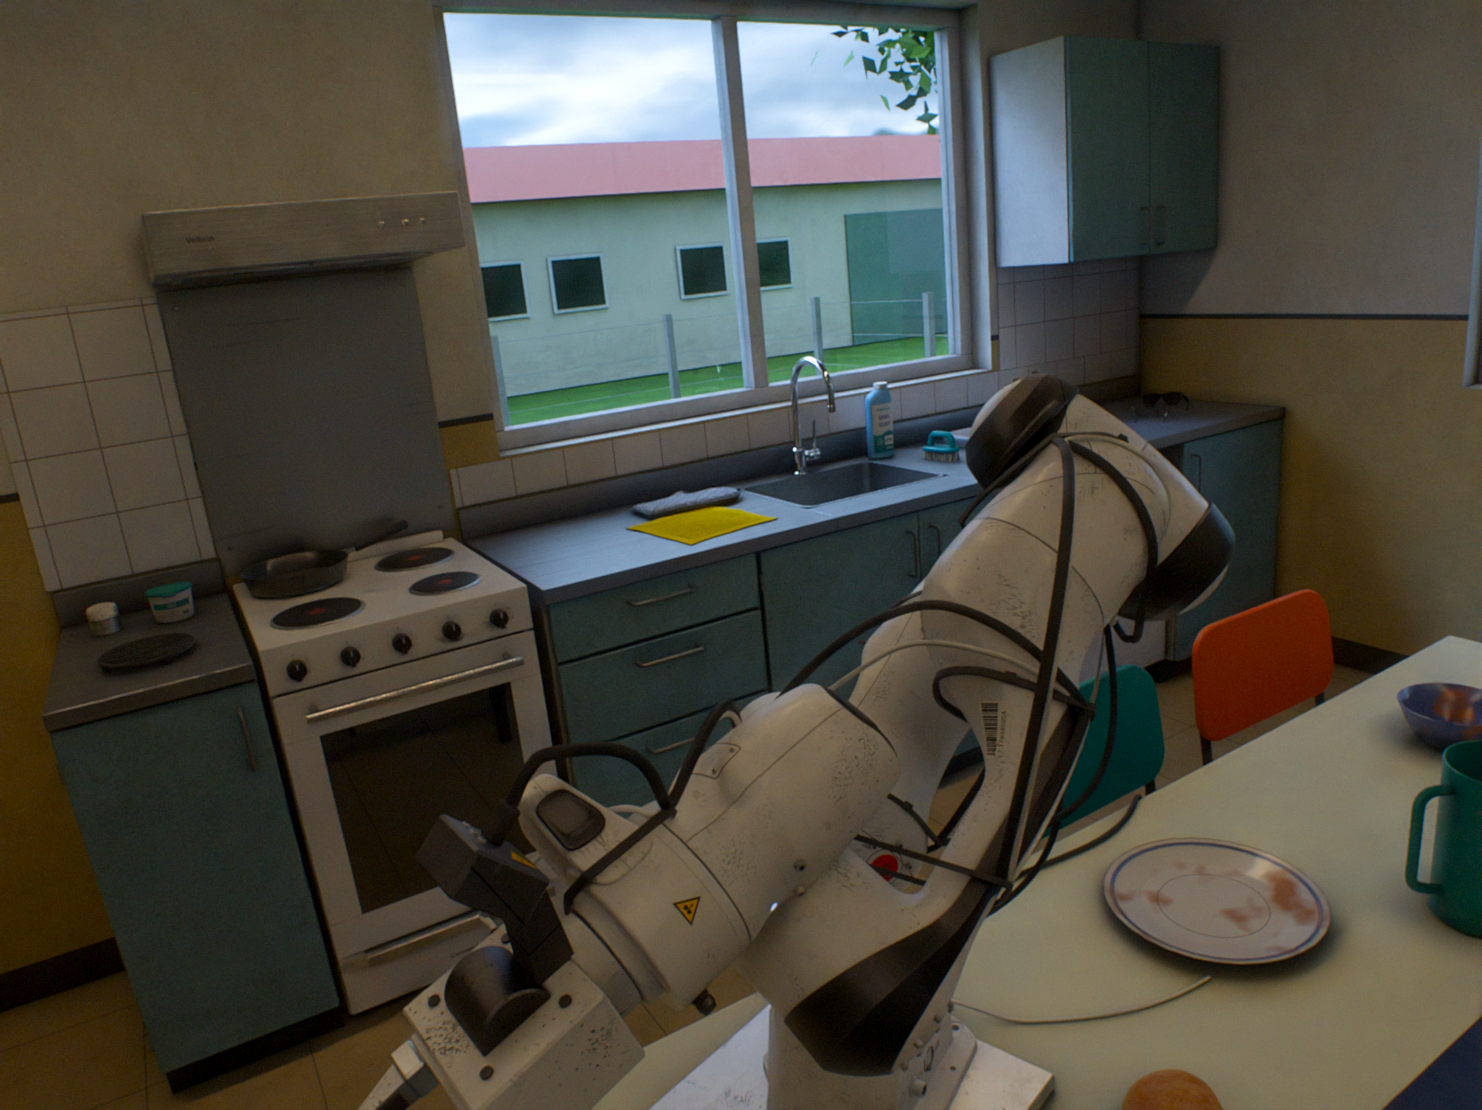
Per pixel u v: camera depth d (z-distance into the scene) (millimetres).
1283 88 3230
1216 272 3593
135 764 1832
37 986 2363
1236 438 3366
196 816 1905
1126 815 1381
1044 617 603
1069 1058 984
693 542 2435
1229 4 3315
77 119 2091
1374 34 2951
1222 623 1752
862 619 2666
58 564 2230
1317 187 3213
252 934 2001
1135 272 3857
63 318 2146
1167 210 3325
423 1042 453
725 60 2929
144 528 2308
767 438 3141
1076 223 3173
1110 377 3894
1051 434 670
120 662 1925
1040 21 3390
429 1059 462
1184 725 3203
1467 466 3009
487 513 2713
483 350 2733
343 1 2310
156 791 1860
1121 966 1103
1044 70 3117
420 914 2199
